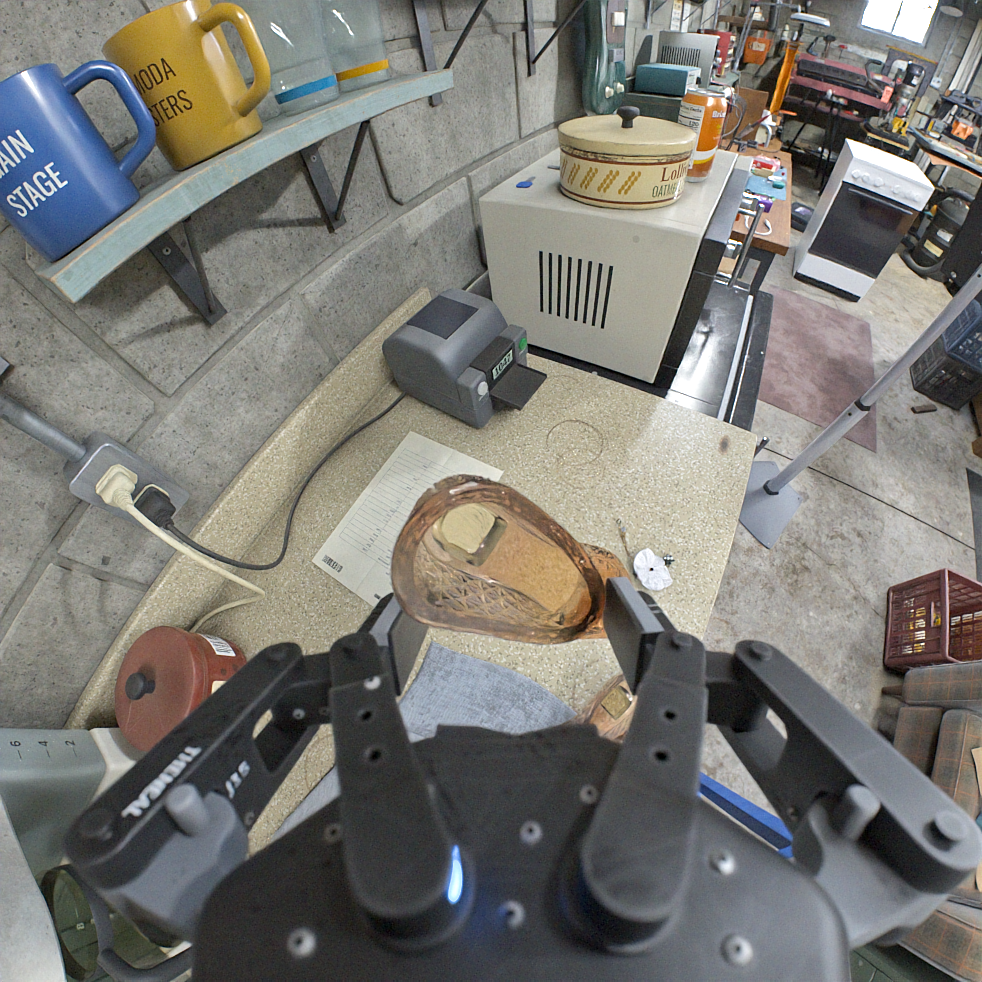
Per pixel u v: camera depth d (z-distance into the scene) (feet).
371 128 1.161
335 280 1.402
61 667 0.886
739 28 6.462
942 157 5.201
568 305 1.757
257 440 1.406
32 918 0.279
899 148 5.804
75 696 0.948
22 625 0.743
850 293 6.143
